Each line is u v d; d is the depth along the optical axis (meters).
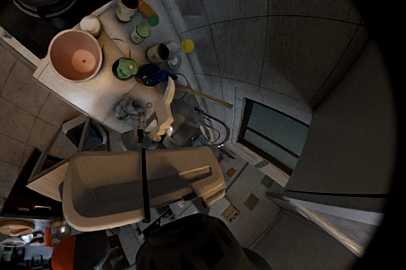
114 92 0.348
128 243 2.066
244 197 1.979
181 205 2.018
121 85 0.352
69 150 0.836
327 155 0.081
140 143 0.154
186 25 0.291
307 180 0.103
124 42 0.265
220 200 1.910
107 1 0.160
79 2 0.109
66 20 0.120
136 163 0.094
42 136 0.562
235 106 0.545
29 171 0.458
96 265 0.146
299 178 0.129
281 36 0.132
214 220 0.069
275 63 0.199
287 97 0.243
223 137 1.100
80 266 0.102
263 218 1.514
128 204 0.062
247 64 0.279
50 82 0.172
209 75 0.482
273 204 1.558
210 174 0.128
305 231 0.588
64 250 0.116
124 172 0.081
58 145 0.720
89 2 0.126
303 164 0.139
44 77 0.151
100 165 0.074
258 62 0.241
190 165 0.122
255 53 0.224
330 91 0.113
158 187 0.088
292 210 0.980
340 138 0.062
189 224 0.065
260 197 1.793
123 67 0.222
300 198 0.096
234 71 0.349
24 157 0.444
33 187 0.198
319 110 0.148
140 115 0.460
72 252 0.125
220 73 0.416
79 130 0.685
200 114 0.704
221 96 0.560
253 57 0.241
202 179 0.113
